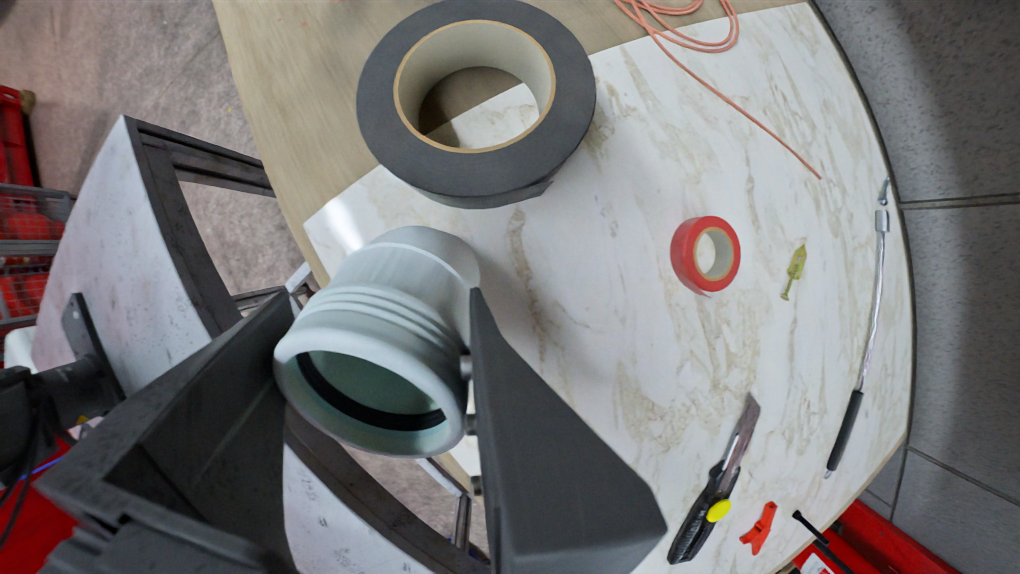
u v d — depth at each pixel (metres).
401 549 0.202
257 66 0.167
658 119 0.188
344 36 0.170
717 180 0.195
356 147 0.183
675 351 0.207
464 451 0.209
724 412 0.217
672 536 0.233
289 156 0.180
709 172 0.194
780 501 0.242
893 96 0.154
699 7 0.177
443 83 0.181
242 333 0.069
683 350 0.208
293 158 0.181
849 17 0.148
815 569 0.401
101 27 0.728
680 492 0.225
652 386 0.210
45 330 0.155
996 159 0.088
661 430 0.215
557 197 0.192
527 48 0.142
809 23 0.177
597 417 0.210
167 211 0.177
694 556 0.223
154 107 0.888
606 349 0.205
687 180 0.194
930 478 0.215
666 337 0.206
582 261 0.197
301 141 0.179
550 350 0.203
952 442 0.180
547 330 0.201
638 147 0.190
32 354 0.156
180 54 0.861
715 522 0.218
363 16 0.169
